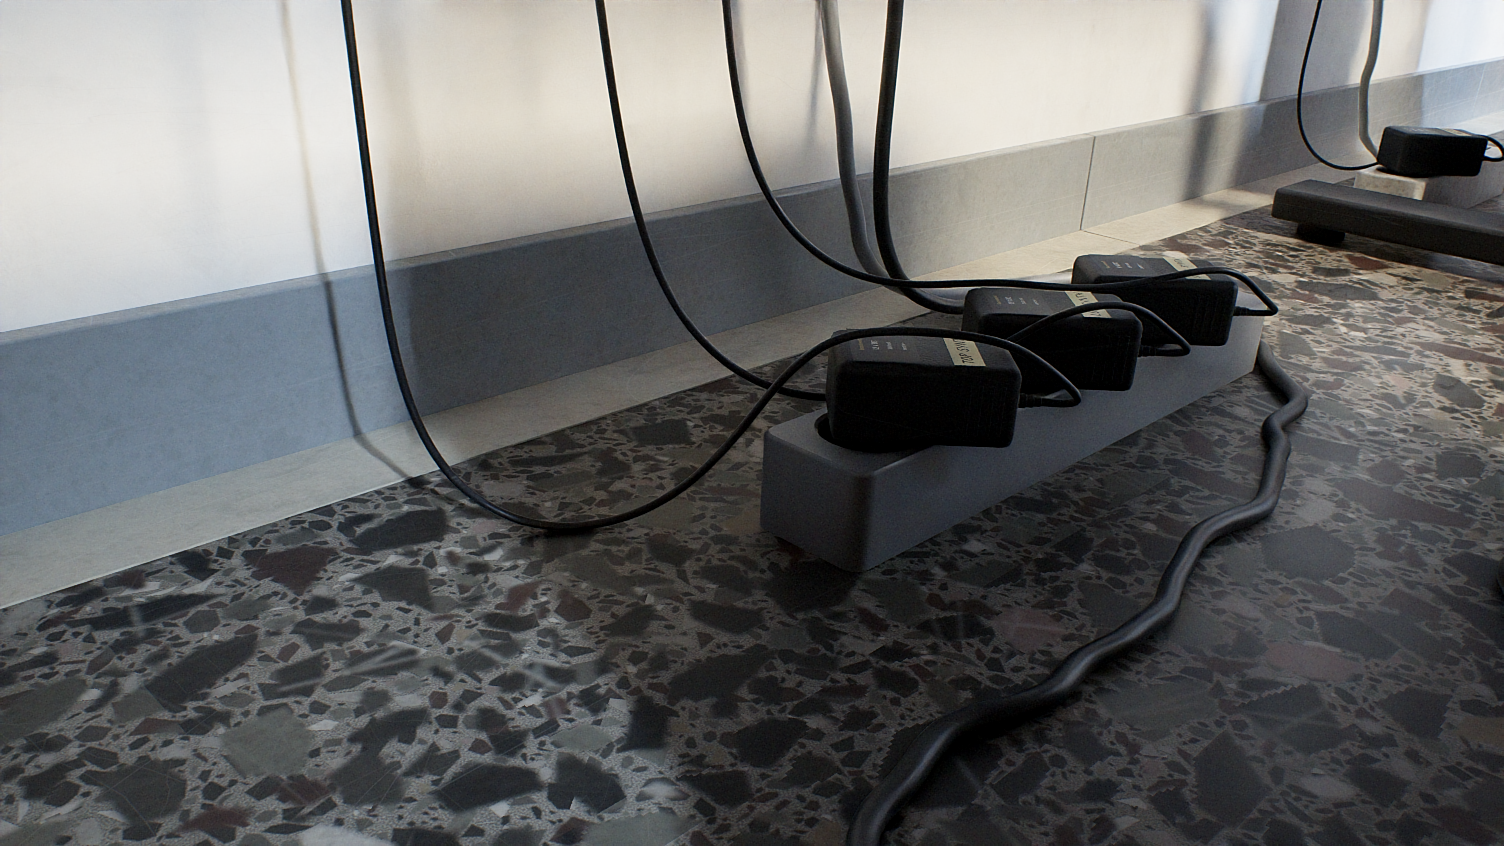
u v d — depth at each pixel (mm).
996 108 802
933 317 706
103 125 424
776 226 668
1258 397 615
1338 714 373
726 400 578
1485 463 553
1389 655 405
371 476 486
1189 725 365
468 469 498
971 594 428
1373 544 476
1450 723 372
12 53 398
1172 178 987
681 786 330
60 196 421
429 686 365
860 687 374
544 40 540
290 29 459
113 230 437
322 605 402
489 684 367
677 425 549
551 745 342
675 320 635
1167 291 544
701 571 433
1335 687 386
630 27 571
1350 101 1209
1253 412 596
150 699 353
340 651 379
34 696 351
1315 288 799
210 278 467
